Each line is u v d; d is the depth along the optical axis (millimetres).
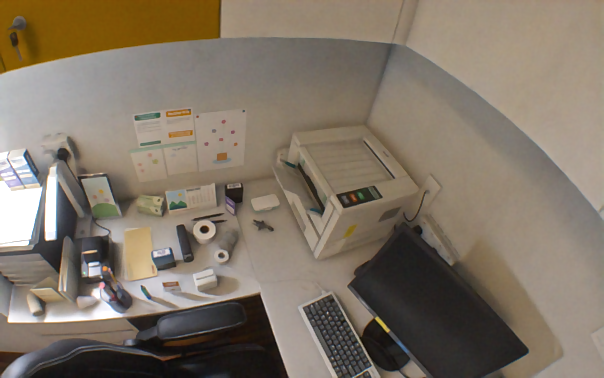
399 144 1047
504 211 602
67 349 424
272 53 883
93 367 471
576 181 232
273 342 1352
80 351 447
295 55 910
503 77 345
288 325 803
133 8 378
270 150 1186
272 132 1120
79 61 706
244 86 941
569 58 216
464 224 757
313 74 982
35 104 736
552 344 372
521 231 541
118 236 1001
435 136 855
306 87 1014
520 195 546
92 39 388
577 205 370
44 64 668
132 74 793
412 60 894
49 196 754
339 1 461
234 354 849
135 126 918
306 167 998
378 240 1061
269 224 1103
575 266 359
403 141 1022
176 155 1058
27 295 715
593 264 307
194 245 1008
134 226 1044
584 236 344
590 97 195
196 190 1076
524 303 502
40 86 706
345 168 941
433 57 493
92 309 771
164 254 869
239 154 1148
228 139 1079
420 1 483
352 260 991
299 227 1099
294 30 483
